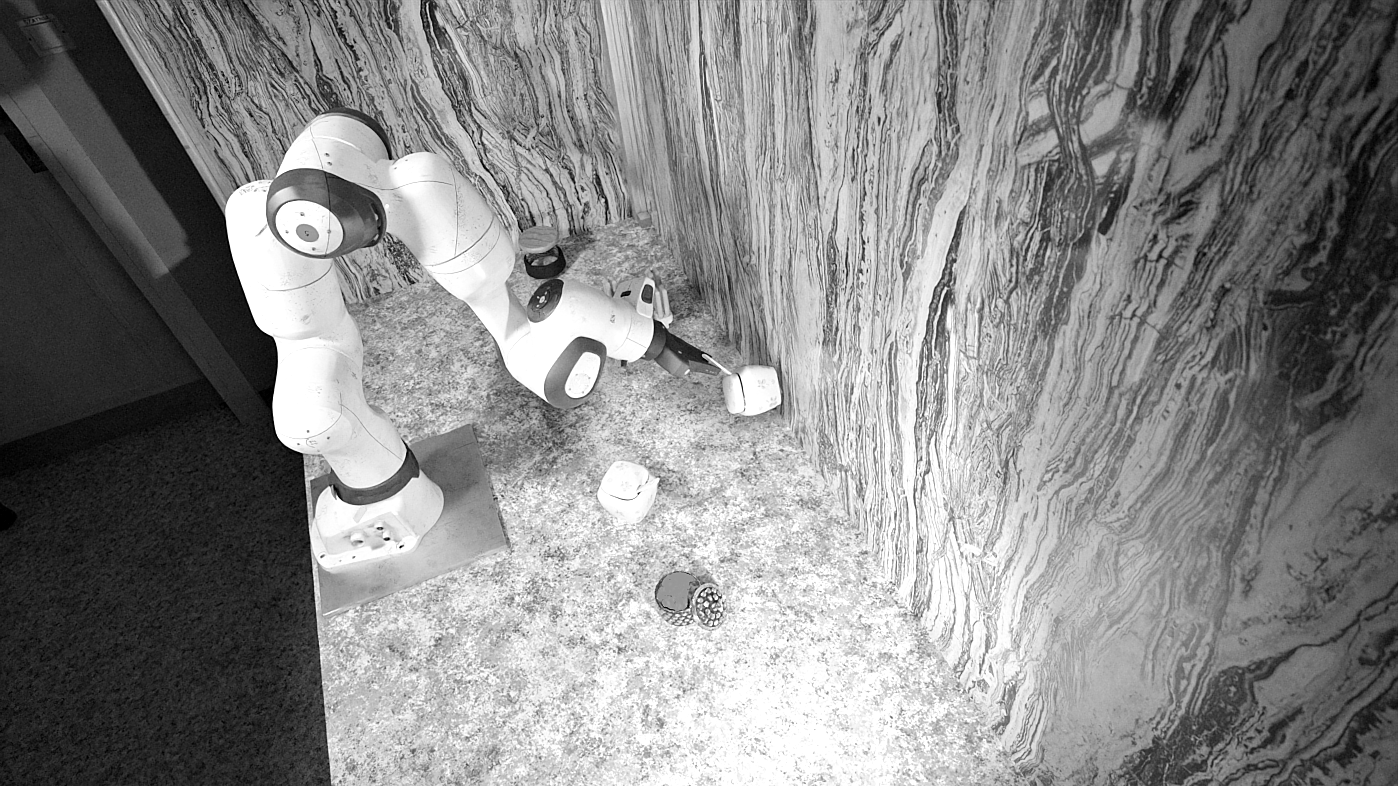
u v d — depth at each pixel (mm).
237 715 1929
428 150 1640
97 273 2248
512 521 1352
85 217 2024
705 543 1295
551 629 1208
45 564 2282
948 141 713
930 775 1027
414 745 1100
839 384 1155
